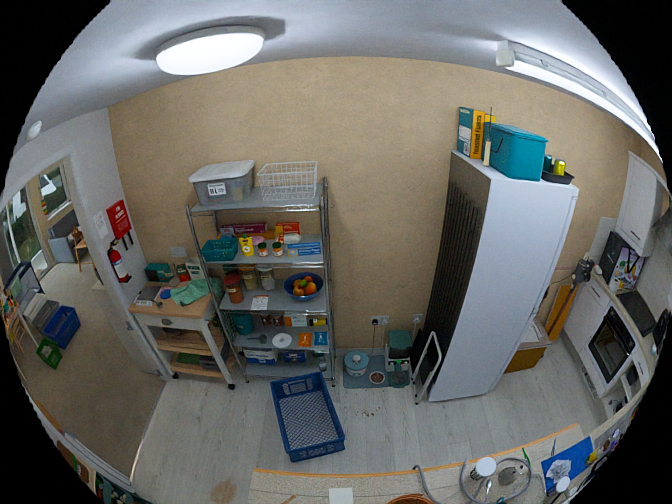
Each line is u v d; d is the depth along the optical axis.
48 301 2.697
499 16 0.349
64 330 2.360
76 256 4.004
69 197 4.532
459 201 1.490
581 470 0.615
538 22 0.290
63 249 3.813
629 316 1.375
